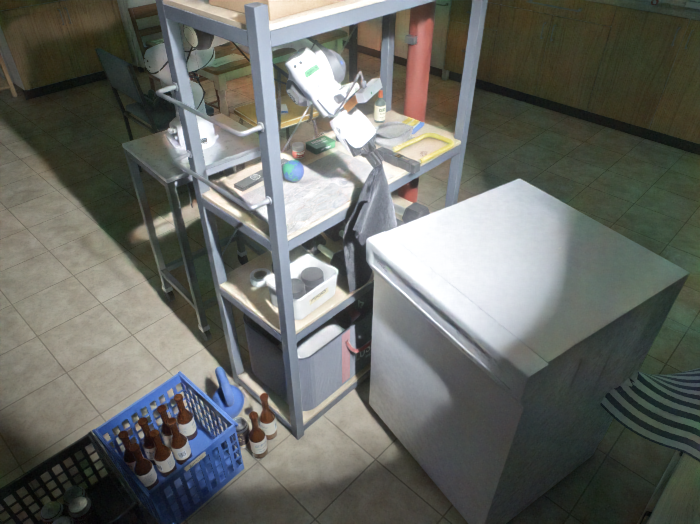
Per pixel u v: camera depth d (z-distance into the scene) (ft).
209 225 5.628
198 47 5.272
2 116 14.192
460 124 6.230
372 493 6.106
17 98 15.162
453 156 6.516
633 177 11.807
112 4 15.377
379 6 4.346
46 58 14.765
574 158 12.492
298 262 5.989
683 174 11.923
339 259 6.147
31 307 8.477
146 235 10.013
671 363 7.637
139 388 7.248
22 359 7.638
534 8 13.524
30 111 14.457
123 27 15.871
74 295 8.702
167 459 6.045
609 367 4.877
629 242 5.066
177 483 6.176
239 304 5.963
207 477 5.832
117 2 15.448
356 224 4.993
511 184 5.902
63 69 15.201
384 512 5.936
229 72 10.349
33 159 12.328
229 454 5.981
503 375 4.059
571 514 5.928
